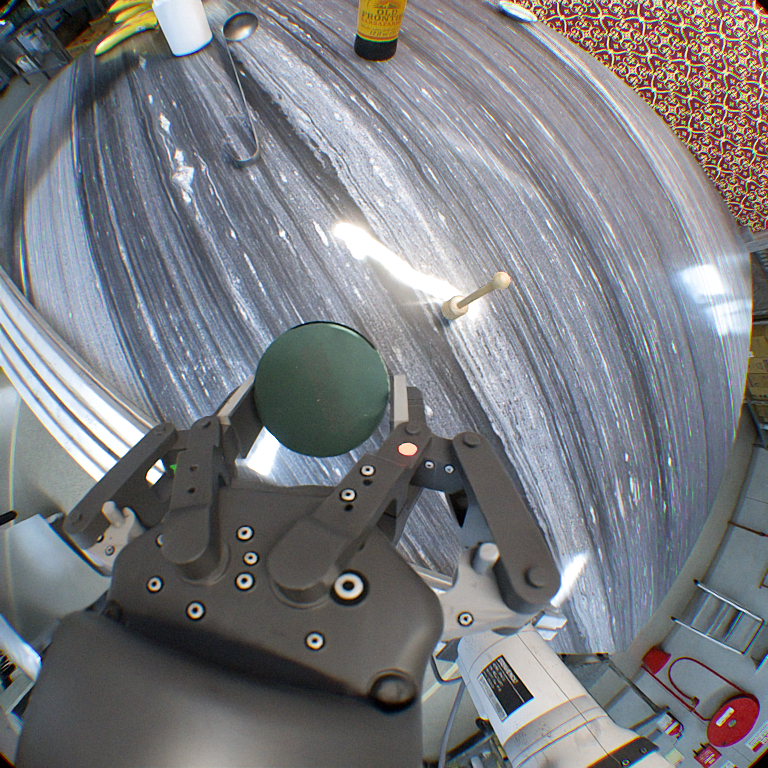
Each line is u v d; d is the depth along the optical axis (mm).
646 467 344
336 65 278
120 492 71
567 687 143
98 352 255
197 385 272
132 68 229
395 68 288
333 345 124
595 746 72
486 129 304
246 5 249
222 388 276
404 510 89
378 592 53
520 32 315
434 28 294
